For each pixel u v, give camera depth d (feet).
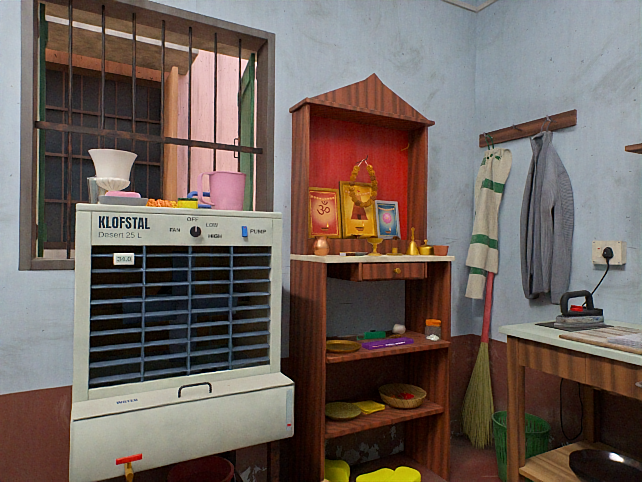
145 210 3.781
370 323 6.872
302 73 6.301
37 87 5.361
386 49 7.011
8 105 4.664
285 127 6.175
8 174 4.662
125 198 3.757
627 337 4.276
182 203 3.970
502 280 7.377
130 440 3.397
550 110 6.666
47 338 4.828
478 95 7.889
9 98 4.668
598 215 6.024
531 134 6.867
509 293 7.253
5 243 4.650
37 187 5.279
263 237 4.296
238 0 5.850
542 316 6.731
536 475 4.991
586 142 6.183
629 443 5.670
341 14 6.611
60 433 4.891
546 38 6.749
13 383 4.687
